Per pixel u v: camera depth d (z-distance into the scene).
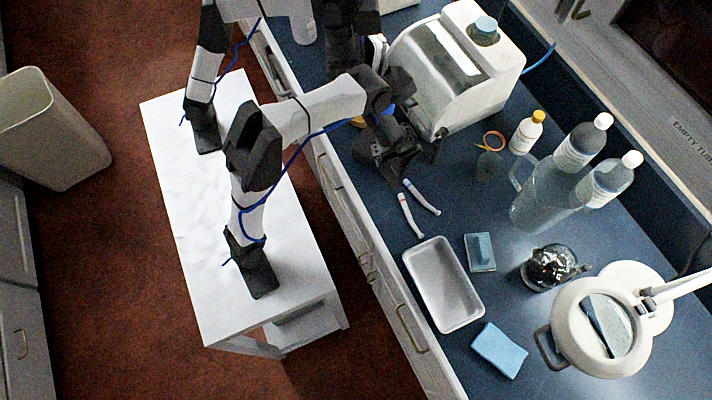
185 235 0.995
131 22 2.464
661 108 0.499
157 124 1.133
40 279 1.792
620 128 0.941
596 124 0.879
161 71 2.301
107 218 1.919
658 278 0.927
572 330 0.631
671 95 0.480
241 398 1.599
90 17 2.482
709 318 0.908
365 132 1.057
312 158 1.680
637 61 0.503
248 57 2.347
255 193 0.696
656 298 0.657
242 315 0.916
